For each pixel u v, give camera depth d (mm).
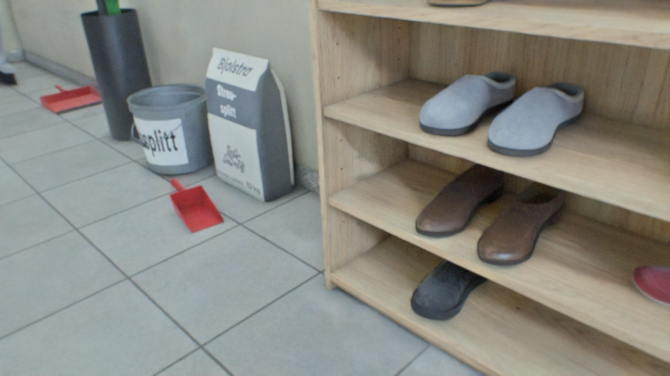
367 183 1105
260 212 1493
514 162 720
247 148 1485
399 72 1101
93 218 1500
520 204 872
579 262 827
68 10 2583
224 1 1599
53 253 1344
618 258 832
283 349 1008
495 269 819
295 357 988
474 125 835
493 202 1011
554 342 934
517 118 744
